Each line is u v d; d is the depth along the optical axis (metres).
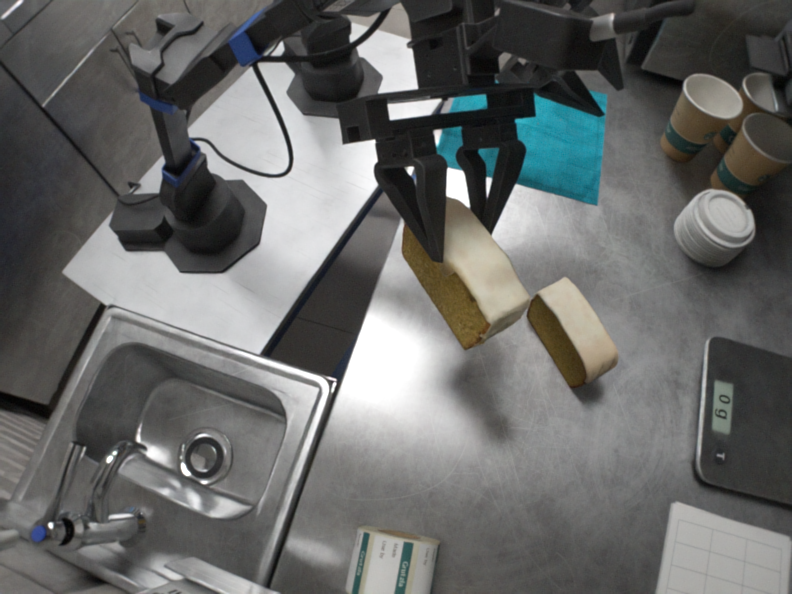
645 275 0.561
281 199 0.839
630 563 0.426
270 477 0.496
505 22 0.206
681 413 0.489
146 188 0.862
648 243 0.581
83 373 0.546
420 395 0.505
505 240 0.584
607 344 0.448
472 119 0.288
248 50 0.358
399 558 0.367
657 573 0.421
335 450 0.482
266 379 0.542
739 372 0.484
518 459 0.475
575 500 0.455
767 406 0.466
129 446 0.433
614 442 0.478
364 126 0.243
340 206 0.830
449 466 0.473
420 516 0.453
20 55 0.919
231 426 0.639
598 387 0.504
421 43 0.267
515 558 0.434
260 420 0.643
